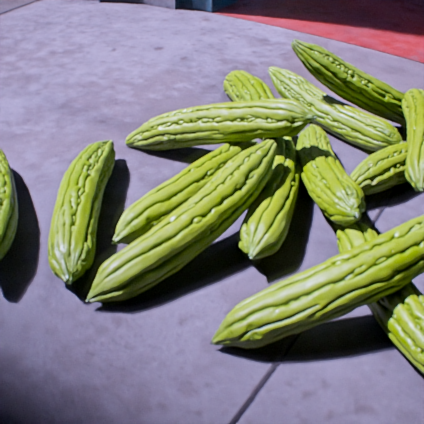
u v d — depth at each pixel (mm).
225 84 671
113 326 395
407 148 532
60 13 969
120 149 587
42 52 811
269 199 458
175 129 547
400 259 361
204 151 587
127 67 763
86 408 340
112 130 619
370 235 430
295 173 506
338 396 352
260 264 451
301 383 360
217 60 789
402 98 605
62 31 887
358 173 506
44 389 349
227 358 376
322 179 474
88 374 361
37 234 473
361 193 445
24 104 670
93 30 889
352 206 433
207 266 448
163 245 410
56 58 791
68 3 1020
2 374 356
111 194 522
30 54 805
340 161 580
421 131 491
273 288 372
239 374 365
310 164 501
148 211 451
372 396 352
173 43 841
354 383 360
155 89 706
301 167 517
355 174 507
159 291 424
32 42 847
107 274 399
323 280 361
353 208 433
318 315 360
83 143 596
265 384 361
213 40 856
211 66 770
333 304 360
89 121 635
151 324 398
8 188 465
